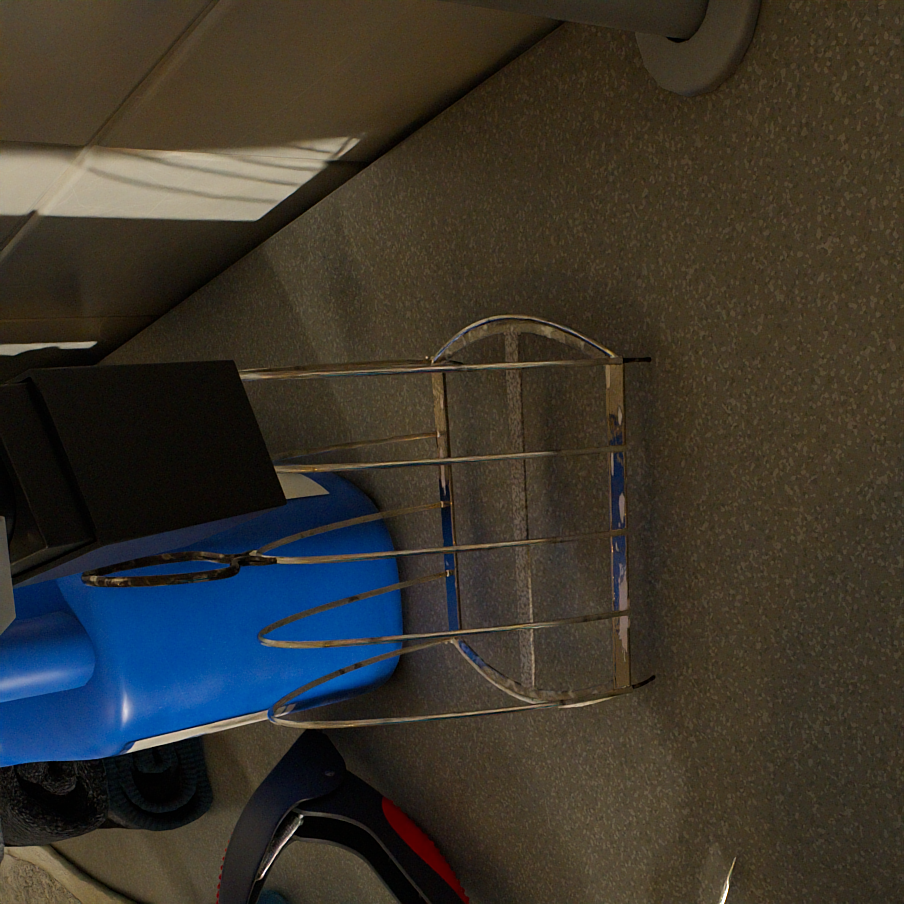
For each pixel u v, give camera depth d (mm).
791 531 320
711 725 359
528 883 449
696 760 367
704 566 346
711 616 349
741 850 361
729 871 363
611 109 333
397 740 496
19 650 381
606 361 332
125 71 339
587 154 343
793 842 345
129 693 403
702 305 325
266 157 427
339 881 565
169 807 638
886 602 303
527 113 358
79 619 395
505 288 383
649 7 286
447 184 392
